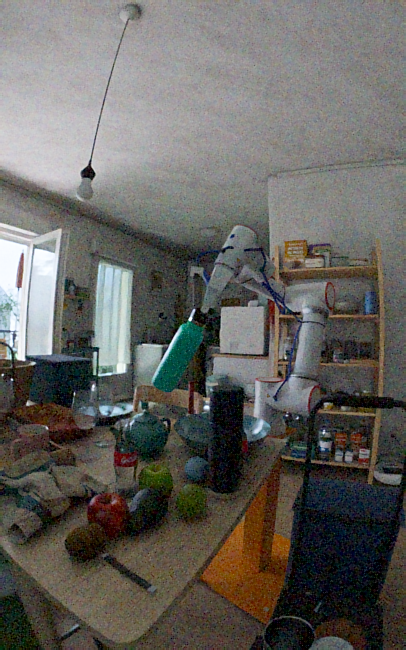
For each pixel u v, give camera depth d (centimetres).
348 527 59.1
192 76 139.6
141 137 200.1
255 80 140.9
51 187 270.8
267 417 102.4
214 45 116.3
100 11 89.8
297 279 238.4
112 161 232.3
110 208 335.8
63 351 283.4
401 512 57.4
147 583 28.7
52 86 135.9
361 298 212.8
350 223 219.9
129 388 429.7
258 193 294.1
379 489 71.2
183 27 104.4
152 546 37.5
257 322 257.1
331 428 214.5
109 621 21.7
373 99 140.9
